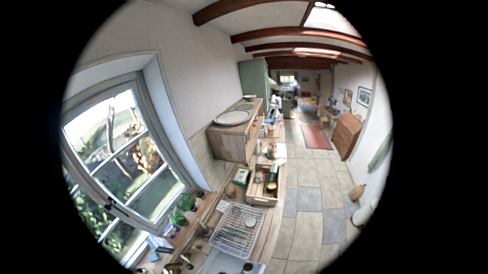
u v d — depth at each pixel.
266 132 1.711
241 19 0.532
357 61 0.667
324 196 1.112
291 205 1.263
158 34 0.273
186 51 0.449
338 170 1.358
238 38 0.871
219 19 0.508
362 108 0.993
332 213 0.789
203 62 0.593
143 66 0.371
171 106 0.443
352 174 1.040
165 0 0.171
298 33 0.571
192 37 0.455
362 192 0.535
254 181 0.973
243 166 1.200
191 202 0.593
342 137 1.562
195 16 0.383
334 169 1.435
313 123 3.210
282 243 0.788
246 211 0.716
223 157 0.745
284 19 0.461
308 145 2.333
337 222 0.614
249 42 1.150
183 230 0.524
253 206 0.732
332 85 2.277
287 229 0.948
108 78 0.240
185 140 0.542
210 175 0.750
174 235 0.471
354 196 0.667
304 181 1.549
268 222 0.590
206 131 0.669
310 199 1.204
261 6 0.336
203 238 0.552
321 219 0.822
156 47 0.294
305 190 1.388
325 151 1.945
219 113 0.839
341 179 1.165
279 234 0.925
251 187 0.920
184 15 0.339
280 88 7.100
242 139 0.580
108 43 0.111
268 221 0.597
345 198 0.831
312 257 0.399
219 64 0.770
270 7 0.332
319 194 1.194
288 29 0.590
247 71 1.100
